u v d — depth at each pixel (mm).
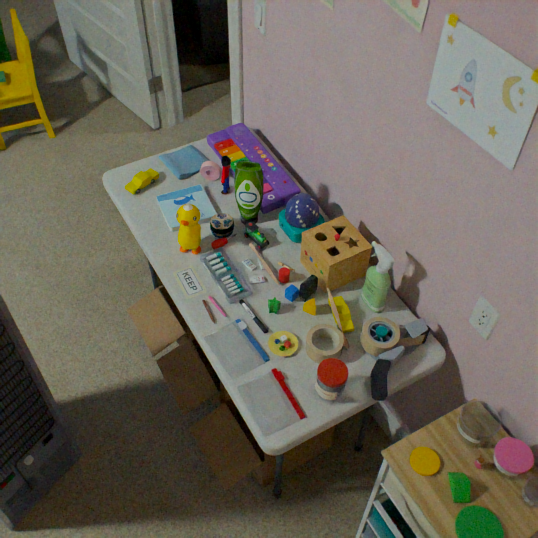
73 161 3377
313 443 2279
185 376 2348
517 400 1659
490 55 1289
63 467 2328
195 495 2287
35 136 3492
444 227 1636
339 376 1639
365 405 1726
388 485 1766
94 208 3166
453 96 1423
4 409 1823
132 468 2344
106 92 3758
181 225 1957
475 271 1597
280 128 2253
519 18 1201
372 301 1867
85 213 3142
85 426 2442
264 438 1640
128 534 2202
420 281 1835
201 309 1889
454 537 1553
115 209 3165
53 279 2880
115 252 2989
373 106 1706
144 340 2471
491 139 1373
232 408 2322
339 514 2259
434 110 1498
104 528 2213
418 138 1590
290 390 1728
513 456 1612
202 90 3798
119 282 2878
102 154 3418
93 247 3005
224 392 2307
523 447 1628
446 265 1693
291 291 1890
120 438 2414
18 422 1928
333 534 2217
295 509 2265
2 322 1641
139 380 2568
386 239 1909
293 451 2221
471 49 1326
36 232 3056
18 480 2080
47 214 3131
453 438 1709
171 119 3545
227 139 2330
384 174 1783
